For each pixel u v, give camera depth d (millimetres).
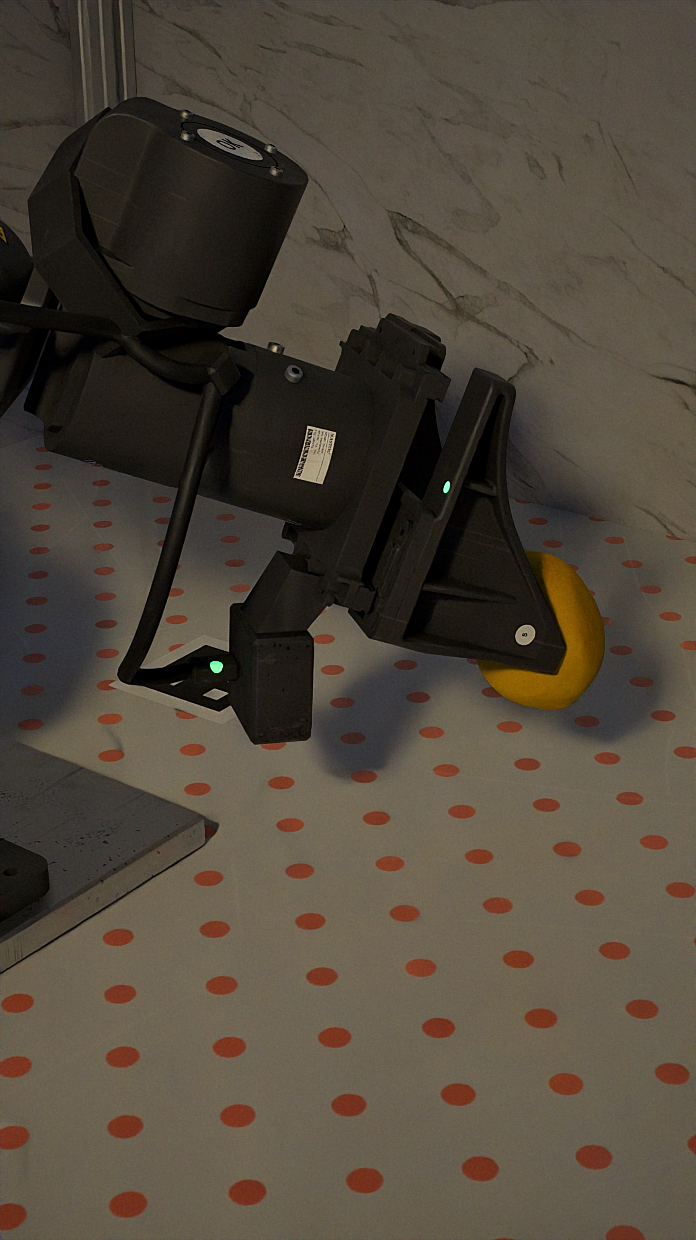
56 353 628
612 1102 604
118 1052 631
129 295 606
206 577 1015
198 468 609
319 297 1166
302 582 675
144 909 712
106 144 593
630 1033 638
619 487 1076
